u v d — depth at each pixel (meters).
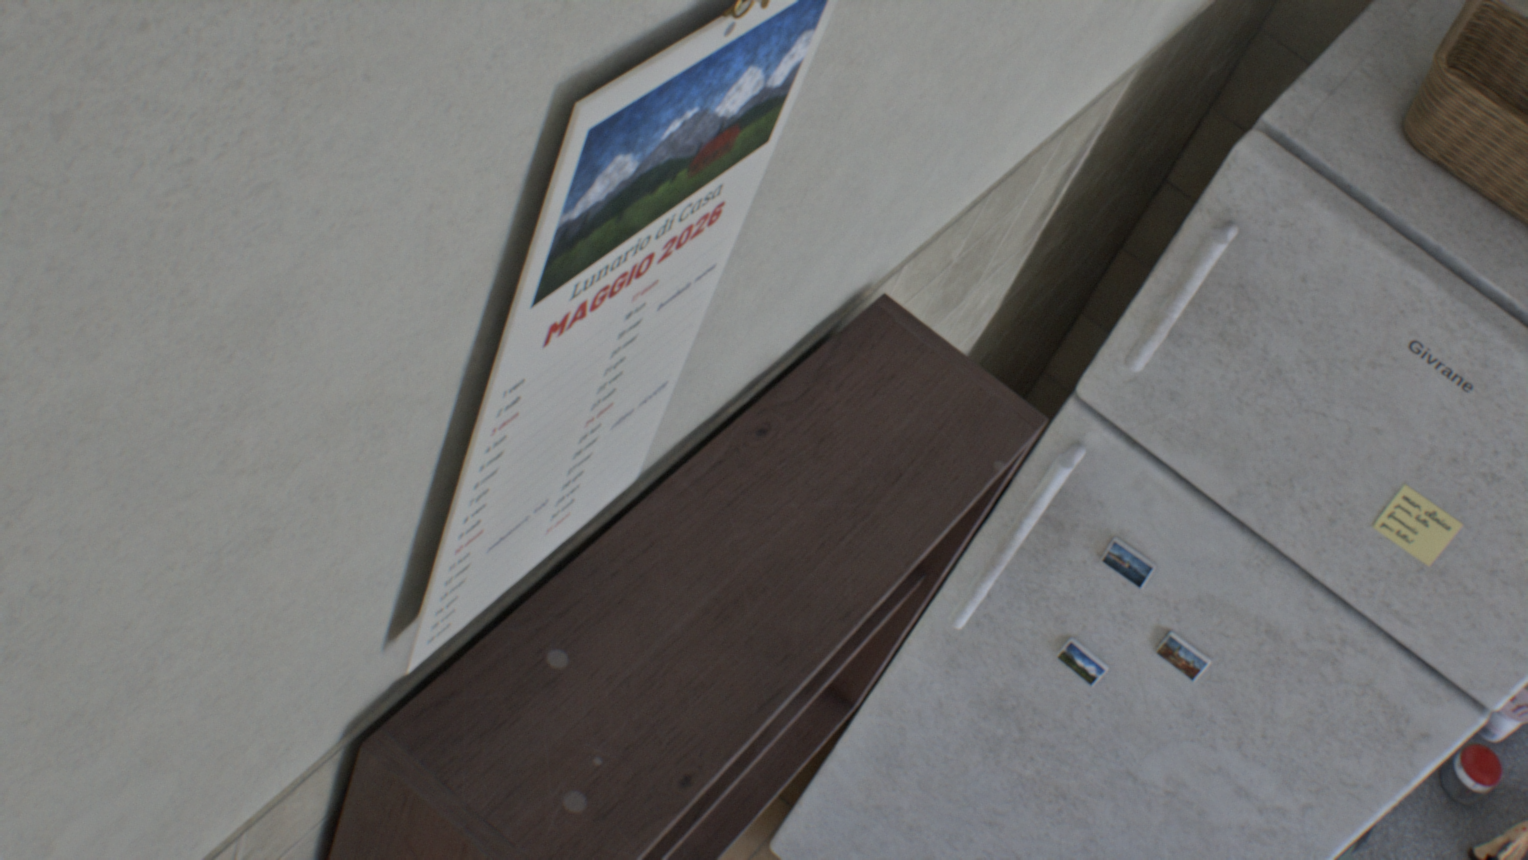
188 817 0.980
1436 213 1.966
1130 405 2.143
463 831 1.103
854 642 1.586
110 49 0.517
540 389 0.976
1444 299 1.882
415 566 1.046
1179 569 2.216
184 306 0.646
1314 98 2.027
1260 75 2.642
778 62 0.971
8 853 0.798
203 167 0.600
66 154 0.530
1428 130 2.009
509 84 0.760
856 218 1.398
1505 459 1.925
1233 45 2.497
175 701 0.863
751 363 1.412
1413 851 2.324
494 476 1.000
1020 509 2.302
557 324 0.937
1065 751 2.460
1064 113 1.825
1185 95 2.417
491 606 1.233
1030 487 2.277
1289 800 2.296
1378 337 1.938
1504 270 1.943
